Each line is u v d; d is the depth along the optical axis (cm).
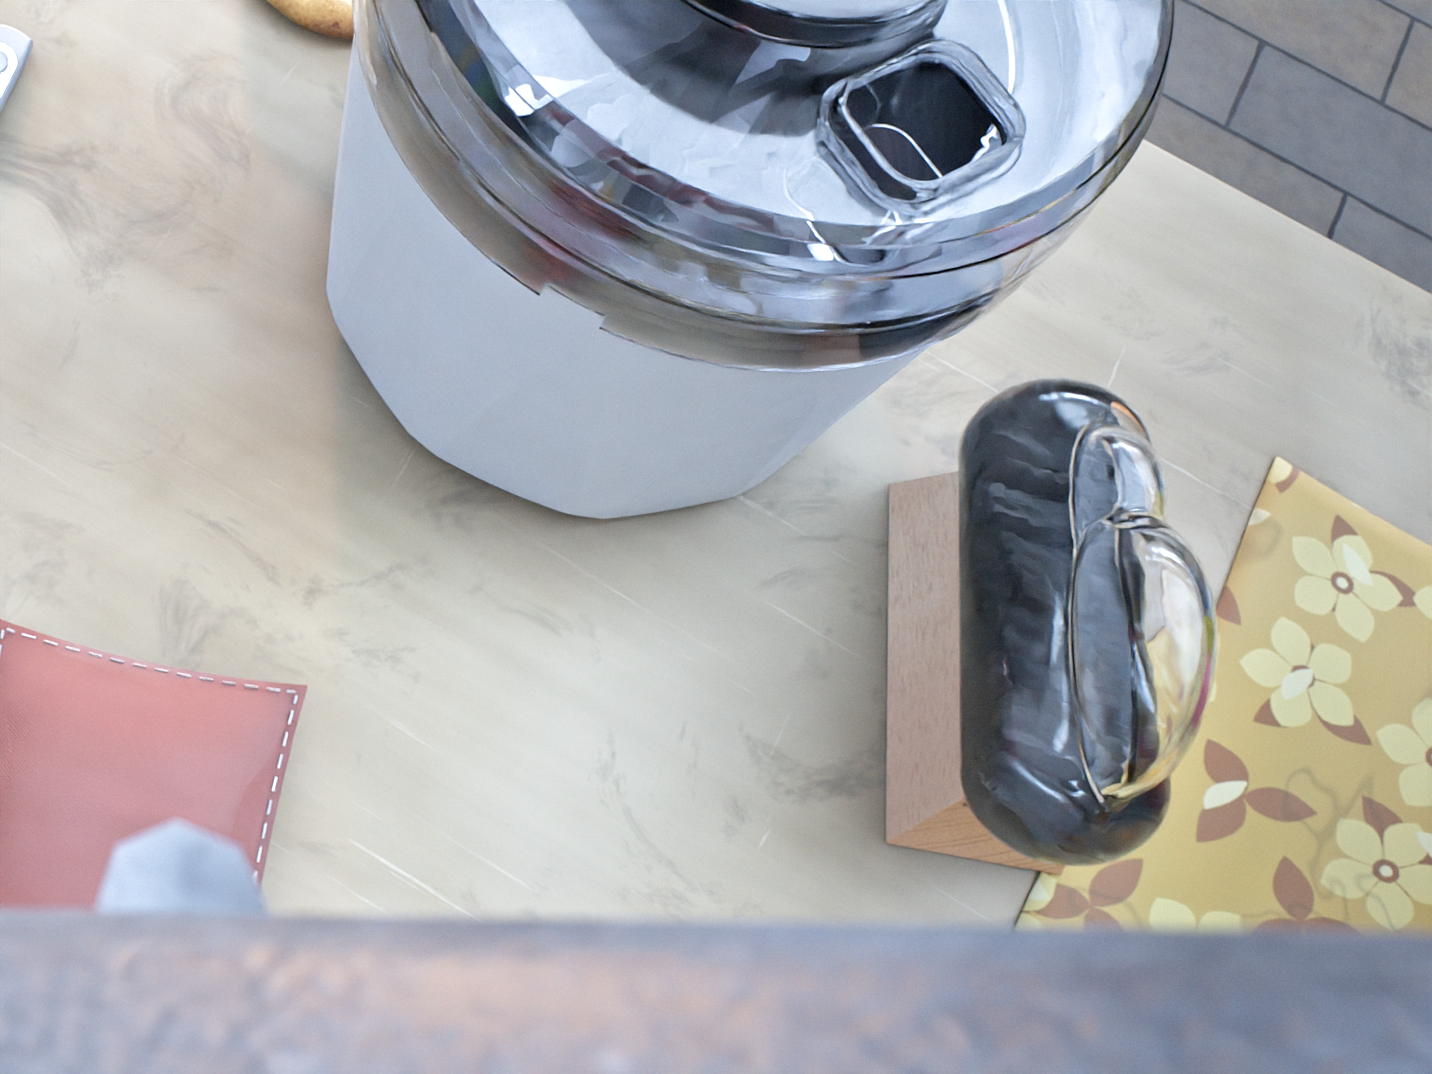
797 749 62.5
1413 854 63.6
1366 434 70.2
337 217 62.2
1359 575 67.6
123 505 63.1
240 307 66.6
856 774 62.4
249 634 61.8
